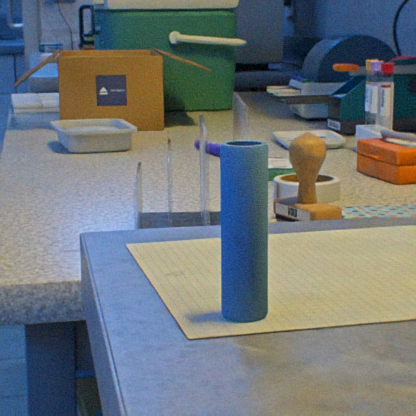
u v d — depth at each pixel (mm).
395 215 850
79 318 668
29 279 664
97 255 565
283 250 570
